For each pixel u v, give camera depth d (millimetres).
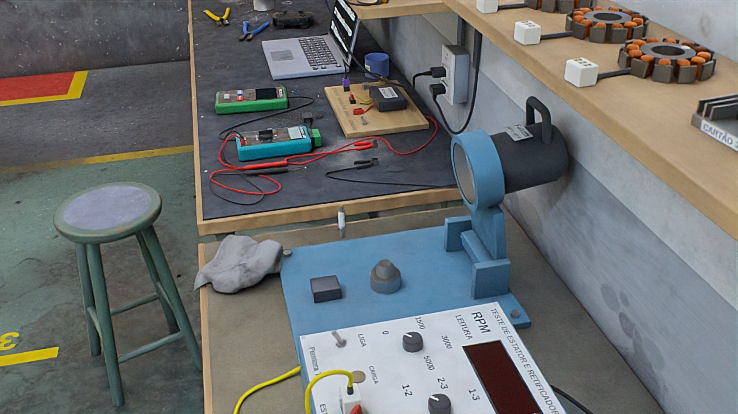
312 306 1128
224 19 2547
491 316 987
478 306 1006
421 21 1812
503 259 1119
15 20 4432
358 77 2036
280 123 1770
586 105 653
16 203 3191
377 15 1260
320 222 2627
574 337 1070
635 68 691
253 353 1055
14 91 4383
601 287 1078
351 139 1682
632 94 657
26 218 3077
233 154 1627
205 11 2638
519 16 881
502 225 1089
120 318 2482
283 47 2228
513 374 888
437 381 882
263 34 2407
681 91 660
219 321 1120
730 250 780
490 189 1046
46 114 4062
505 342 941
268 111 1837
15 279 2694
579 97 664
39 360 2307
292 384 999
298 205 1423
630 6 901
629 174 958
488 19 872
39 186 3324
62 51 4594
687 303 870
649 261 940
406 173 1530
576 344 1057
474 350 927
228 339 1083
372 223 1359
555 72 710
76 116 4028
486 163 1036
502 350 926
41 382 2221
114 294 2600
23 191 3285
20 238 2940
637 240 961
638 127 595
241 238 1269
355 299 1141
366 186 1484
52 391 2187
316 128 1740
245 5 2729
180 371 2250
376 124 1715
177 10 4631
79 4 4471
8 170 3470
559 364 1021
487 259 1143
